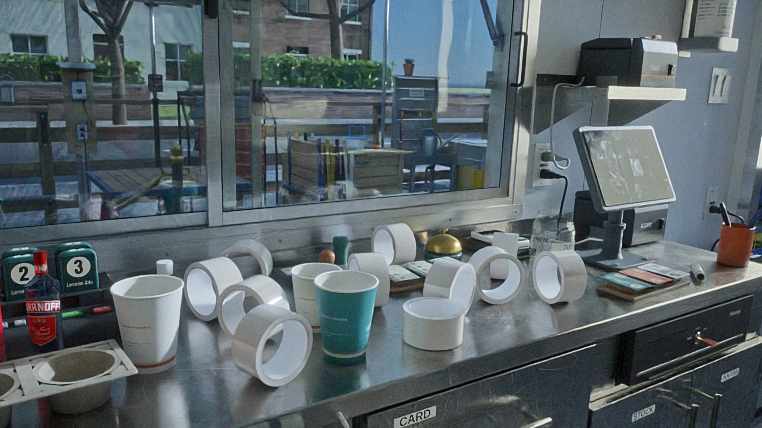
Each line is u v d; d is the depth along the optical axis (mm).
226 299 886
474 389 886
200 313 971
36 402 715
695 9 1742
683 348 1192
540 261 1122
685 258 1424
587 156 1261
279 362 808
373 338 925
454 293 1051
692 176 1999
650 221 1522
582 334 1003
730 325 1281
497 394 916
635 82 1439
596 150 1278
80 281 921
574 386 1020
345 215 1290
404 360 856
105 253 1039
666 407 1205
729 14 1705
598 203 1245
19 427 665
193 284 992
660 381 1181
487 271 1272
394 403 806
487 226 1514
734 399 1366
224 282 941
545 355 961
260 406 724
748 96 2058
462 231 1471
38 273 774
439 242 1333
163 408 712
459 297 1044
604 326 1033
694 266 1301
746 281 1284
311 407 733
